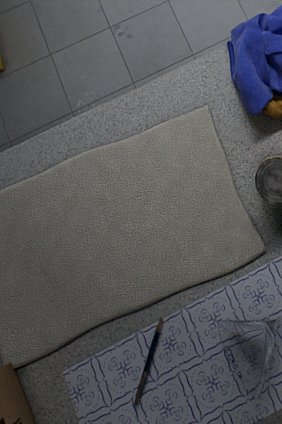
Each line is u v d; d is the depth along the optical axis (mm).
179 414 624
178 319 653
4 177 710
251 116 725
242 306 656
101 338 651
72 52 1704
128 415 625
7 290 665
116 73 1680
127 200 693
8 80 1683
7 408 594
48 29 1729
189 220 684
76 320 652
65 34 1723
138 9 1741
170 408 626
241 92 679
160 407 627
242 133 719
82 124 728
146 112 730
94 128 726
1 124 1642
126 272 668
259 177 606
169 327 651
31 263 674
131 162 707
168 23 1724
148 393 631
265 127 720
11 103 1661
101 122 728
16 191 699
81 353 646
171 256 672
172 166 705
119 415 625
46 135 725
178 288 660
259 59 695
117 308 655
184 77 743
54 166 705
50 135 725
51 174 703
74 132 725
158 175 702
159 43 1705
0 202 696
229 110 728
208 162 704
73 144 720
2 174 711
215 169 701
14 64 1698
